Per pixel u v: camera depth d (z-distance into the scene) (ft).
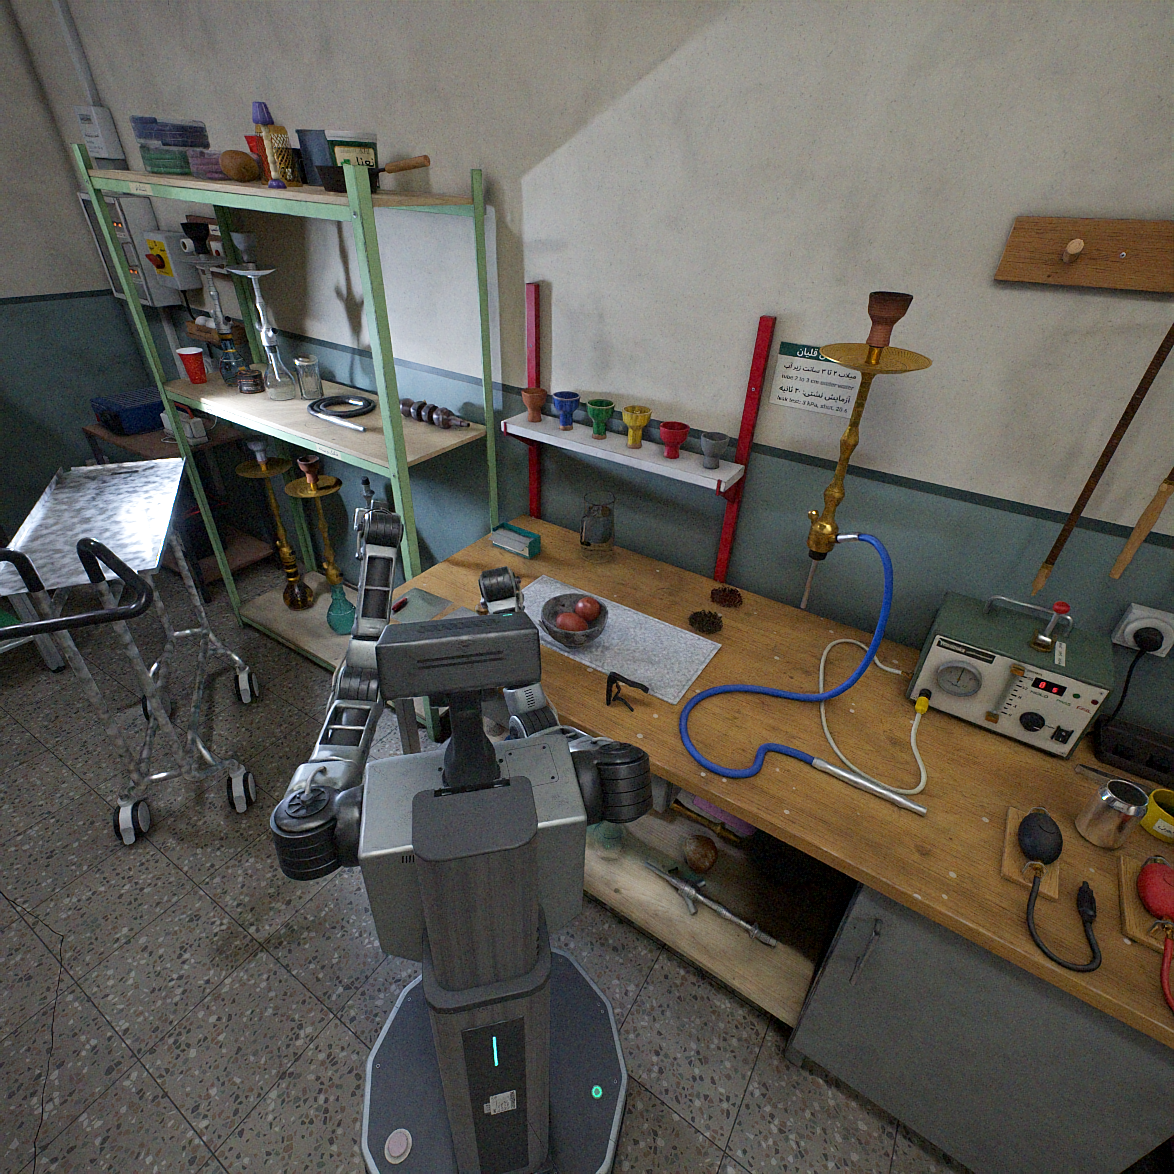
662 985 5.466
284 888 6.084
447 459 7.424
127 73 7.506
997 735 4.436
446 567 6.035
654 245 5.004
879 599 5.268
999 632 4.305
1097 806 3.656
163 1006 5.254
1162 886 3.296
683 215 4.789
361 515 4.260
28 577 4.713
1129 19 3.271
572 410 5.748
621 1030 5.179
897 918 3.660
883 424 4.661
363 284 4.937
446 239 6.064
